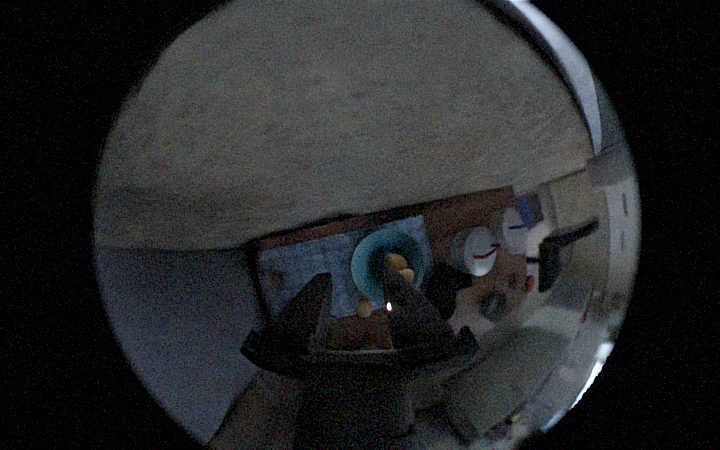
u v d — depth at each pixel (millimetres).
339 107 68
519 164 221
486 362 995
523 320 1227
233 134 57
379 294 367
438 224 461
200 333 190
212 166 70
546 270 755
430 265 441
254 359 61
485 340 1161
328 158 118
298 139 84
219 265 367
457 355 60
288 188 150
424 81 56
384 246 409
